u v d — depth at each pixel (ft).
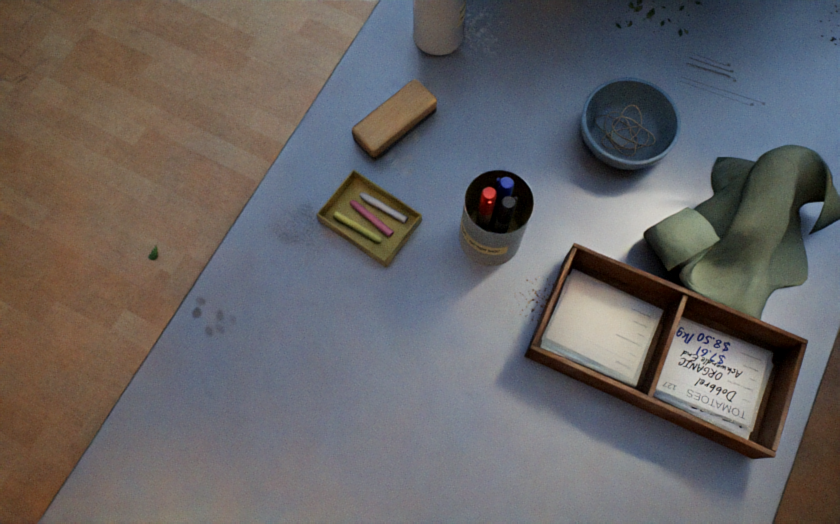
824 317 2.626
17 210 6.034
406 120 2.804
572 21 3.077
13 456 5.360
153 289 5.781
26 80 6.462
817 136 2.874
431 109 2.869
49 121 6.316
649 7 3.095
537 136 2.894
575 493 2.436
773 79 2.966
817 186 2.657
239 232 2.775
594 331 2.587
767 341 2.559
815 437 5.315
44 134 6.273
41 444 5.387
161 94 6.390
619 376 2.541
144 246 5.907
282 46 6.540
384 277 2.705
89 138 6.253
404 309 2.662
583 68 2.998
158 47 6.558
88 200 6.054
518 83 2.978
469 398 2.549
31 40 6.605
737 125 2.897
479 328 2.633
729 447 2.461
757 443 2.440
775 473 2.447
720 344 2.564
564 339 2.579
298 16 6.648
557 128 2.905
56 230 5.967
